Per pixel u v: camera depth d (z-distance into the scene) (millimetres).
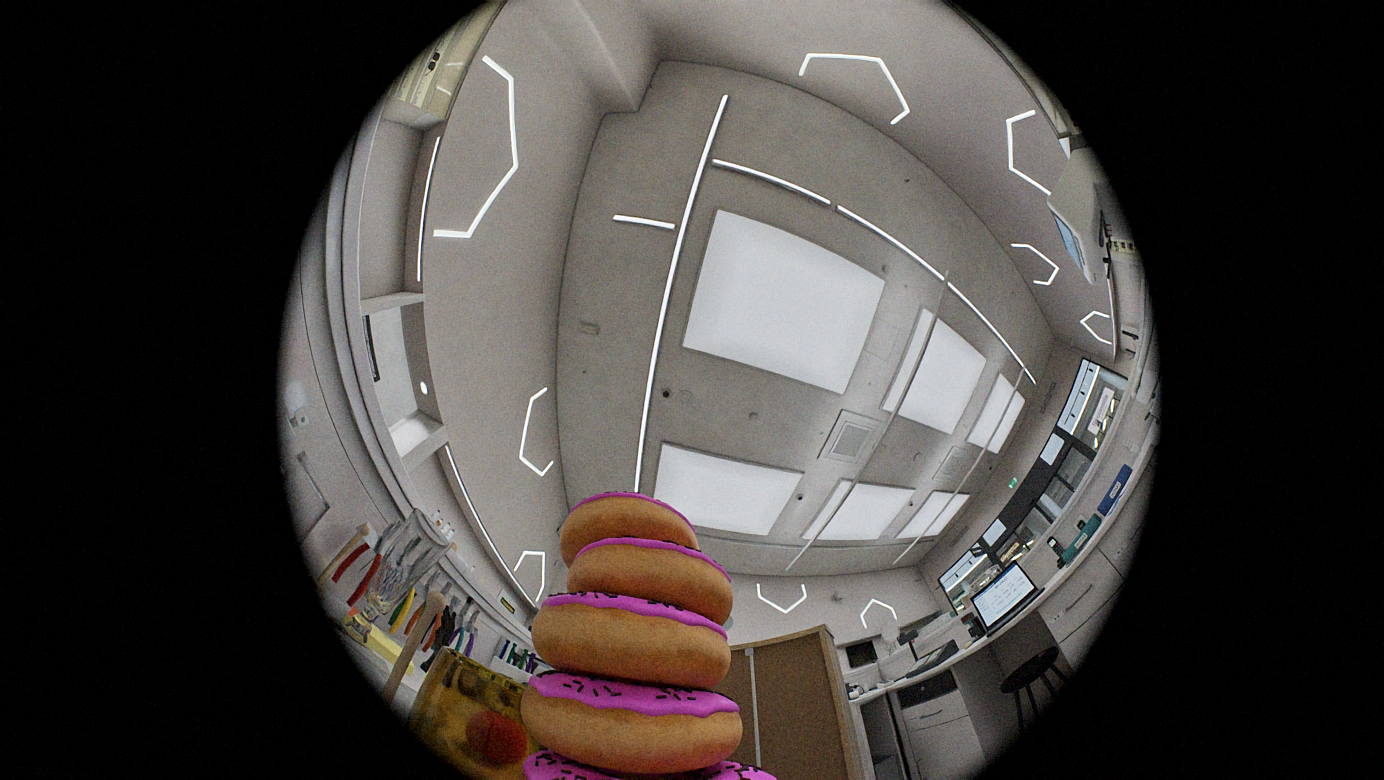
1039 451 2916
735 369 3126
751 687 602
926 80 665
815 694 485
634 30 747
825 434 3537
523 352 2258
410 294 744
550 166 1505
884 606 4575
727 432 3500
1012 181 950
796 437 3549
